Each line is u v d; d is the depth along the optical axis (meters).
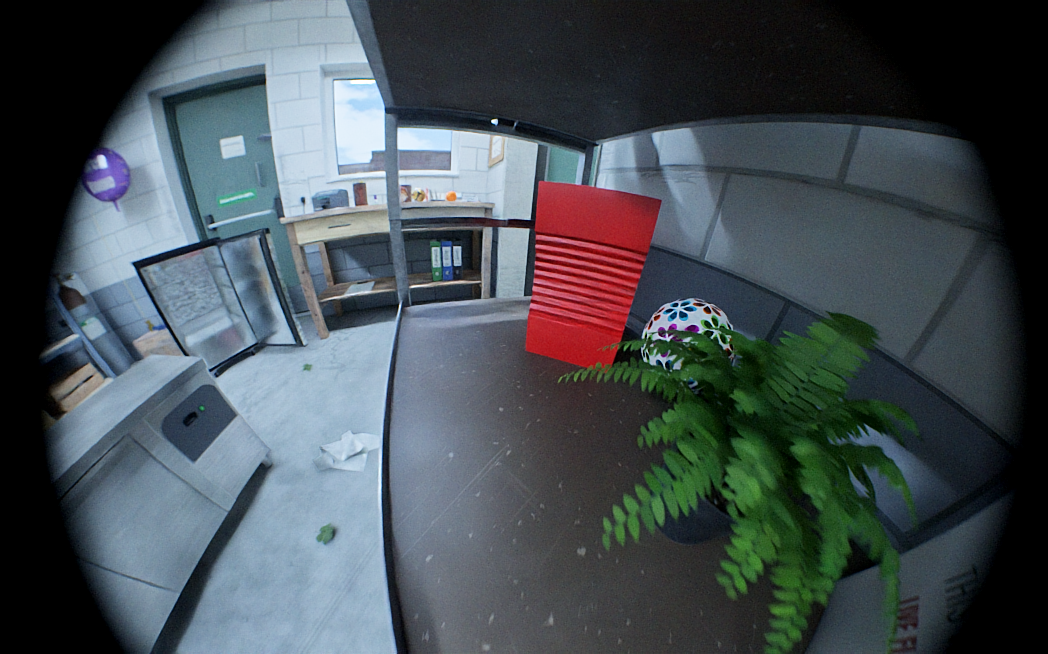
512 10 0.108
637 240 0.294
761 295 0.326
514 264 1.727
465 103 0.321
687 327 0.278
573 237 0.323
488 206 1.417
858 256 0.169
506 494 0.233
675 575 0.169
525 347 0.479
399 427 0.283
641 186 0.501
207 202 0.816
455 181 1.623
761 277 0.317
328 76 0.771
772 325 0.319
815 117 0.121
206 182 0.736
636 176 0.503
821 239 0.210
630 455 0.289
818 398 0.111
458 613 0.138
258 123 0.741
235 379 0.959
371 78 0.926
